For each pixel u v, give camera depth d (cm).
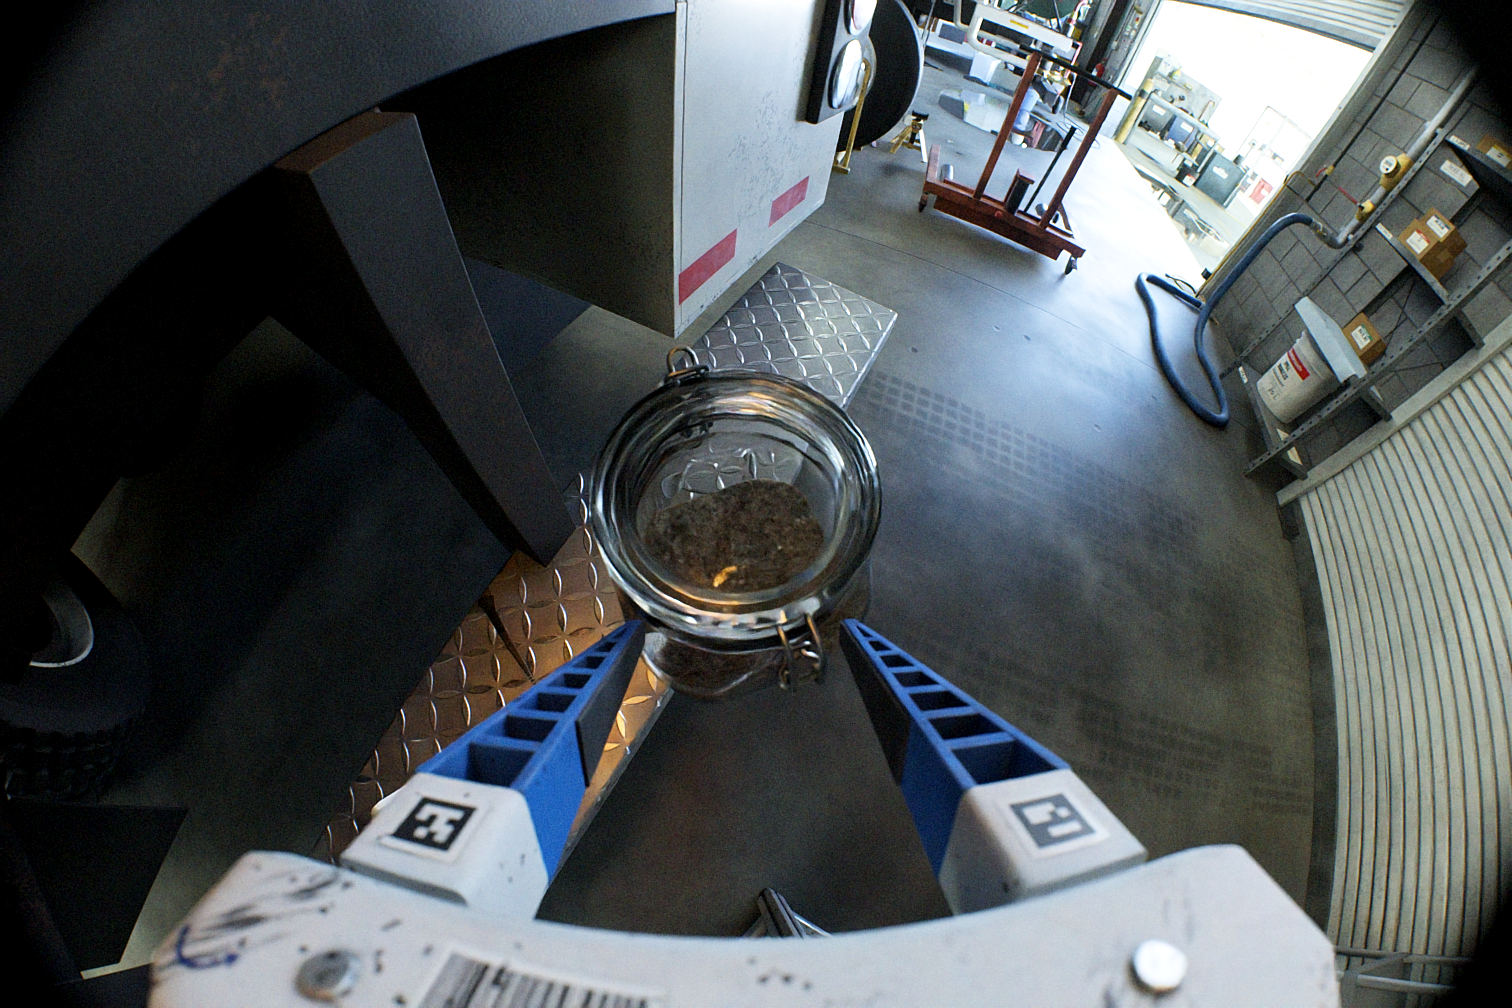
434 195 18.8
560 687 11.4
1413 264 65.9
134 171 7.5
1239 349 202.2
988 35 270.7
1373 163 88.5
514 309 99.9
